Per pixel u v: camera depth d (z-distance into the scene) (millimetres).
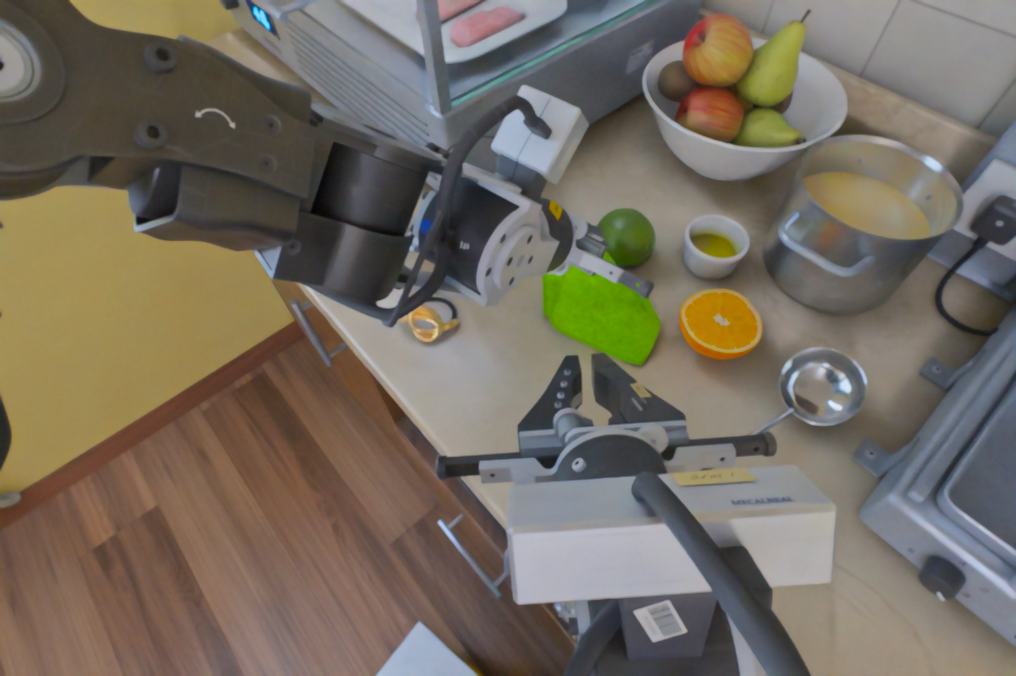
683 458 280
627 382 333
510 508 159
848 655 412
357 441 1458
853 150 584
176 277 1251
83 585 1265
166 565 1287
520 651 1177
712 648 173
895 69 680
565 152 327
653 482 147
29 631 1214
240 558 1294
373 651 1181
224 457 1438
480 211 305
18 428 1215
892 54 674
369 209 251
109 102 168
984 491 409
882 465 491
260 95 199
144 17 918
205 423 1494
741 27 601
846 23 693
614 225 592
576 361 360
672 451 289
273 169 204
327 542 1312
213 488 1391
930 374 543
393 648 1184
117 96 169
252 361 1566
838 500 477
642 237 587
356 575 1269
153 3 915
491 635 1195
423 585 1255
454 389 547
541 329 585
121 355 1277
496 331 585
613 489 163
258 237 216
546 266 361
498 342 577
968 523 386
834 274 500
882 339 570
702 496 156
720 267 593
